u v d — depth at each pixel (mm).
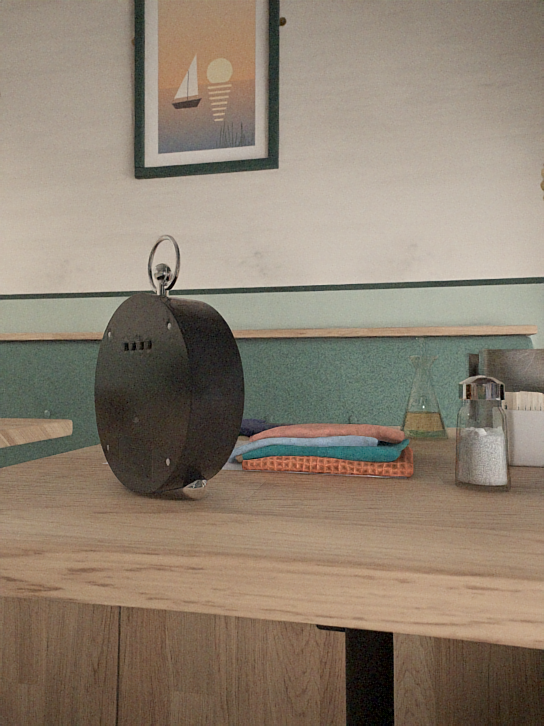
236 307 1428
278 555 240
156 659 962
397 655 875
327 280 1378
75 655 995
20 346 1491
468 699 851
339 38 1390
